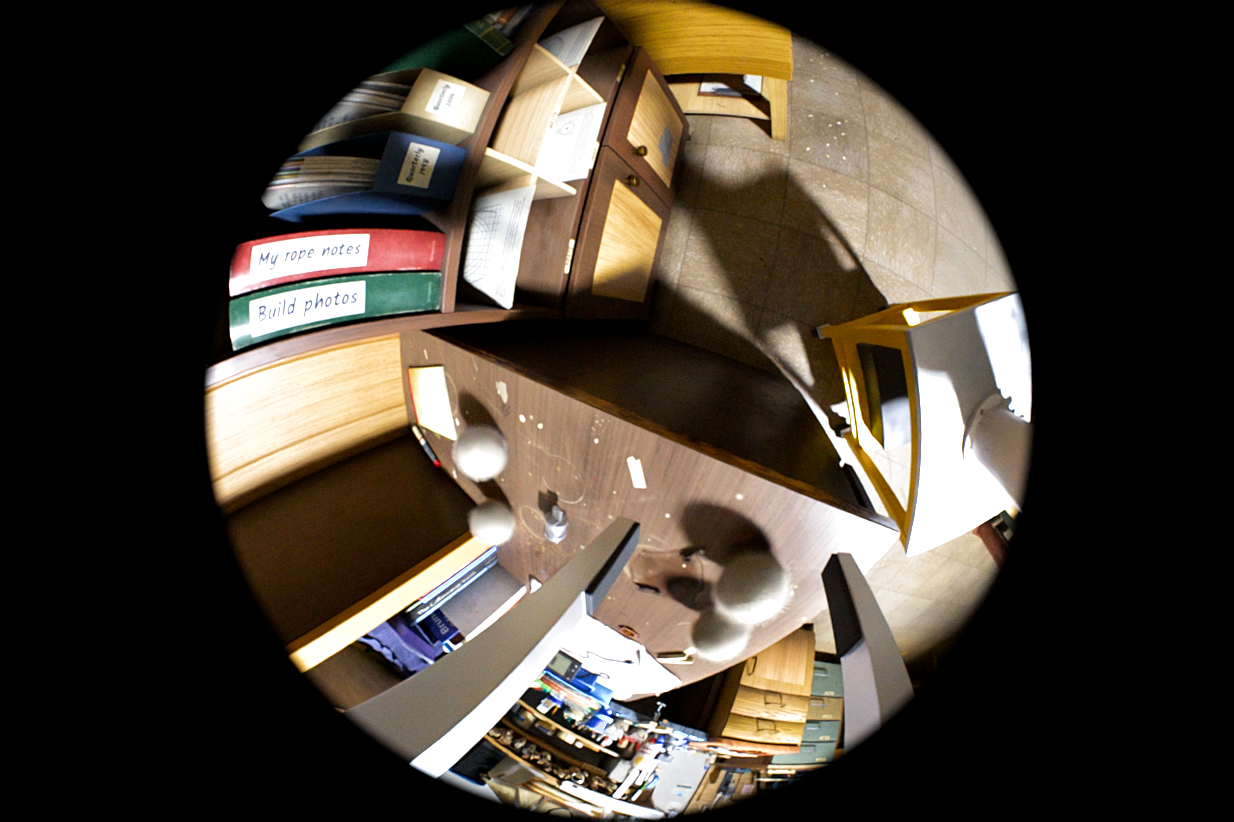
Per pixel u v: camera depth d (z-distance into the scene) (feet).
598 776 1.169
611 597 1.086
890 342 0.764
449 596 1.218
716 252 2.501
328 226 0.649
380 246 0.607
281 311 0.330
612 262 1.844
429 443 1.639
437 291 0.928
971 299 0.455
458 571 1.267
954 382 0.478
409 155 0.484
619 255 1.882
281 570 0.380
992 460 0.275
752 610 0.490
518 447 1.050
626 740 1.825
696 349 2.697
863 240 1.624
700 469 0.694
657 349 2.154
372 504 1.132
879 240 1.511
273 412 0.687
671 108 1.405
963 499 0.470
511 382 0.961
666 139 1.615
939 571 1.509
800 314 2.272
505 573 1.598
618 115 1.071
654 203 1.980
